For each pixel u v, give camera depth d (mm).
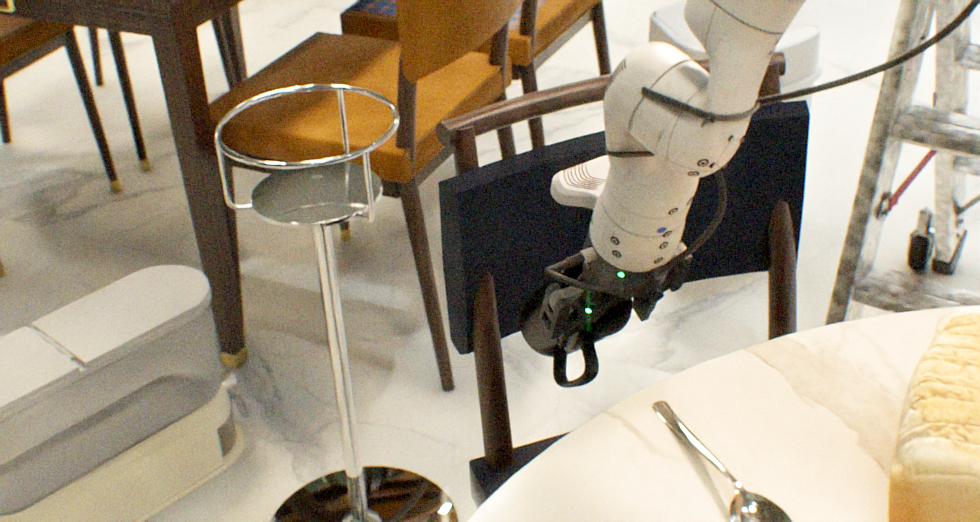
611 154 960
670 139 894
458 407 2195
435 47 1924
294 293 2537
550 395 2211
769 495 899
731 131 890
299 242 2709
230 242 2287
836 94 3202
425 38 1899
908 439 798
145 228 2796
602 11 2707
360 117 2126
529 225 1279
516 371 2275
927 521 794
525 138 3081
